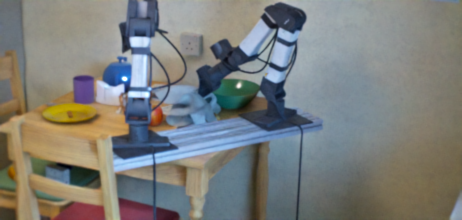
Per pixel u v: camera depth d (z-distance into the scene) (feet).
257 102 11.000
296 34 9.567
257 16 11.010
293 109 10.191
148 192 12.441
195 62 11.541
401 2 10.257
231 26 11.188
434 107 10.472
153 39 11.684
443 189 10.729
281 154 11.447
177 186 12.221
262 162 11.276
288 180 11.519
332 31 10.687
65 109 10.402
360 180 11.122
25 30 12.444
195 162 9.009
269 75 9.748
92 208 9.980
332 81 10.877
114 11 11.790
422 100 10.504
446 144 10.549
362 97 10.786
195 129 9.575
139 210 9.968
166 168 9.309
